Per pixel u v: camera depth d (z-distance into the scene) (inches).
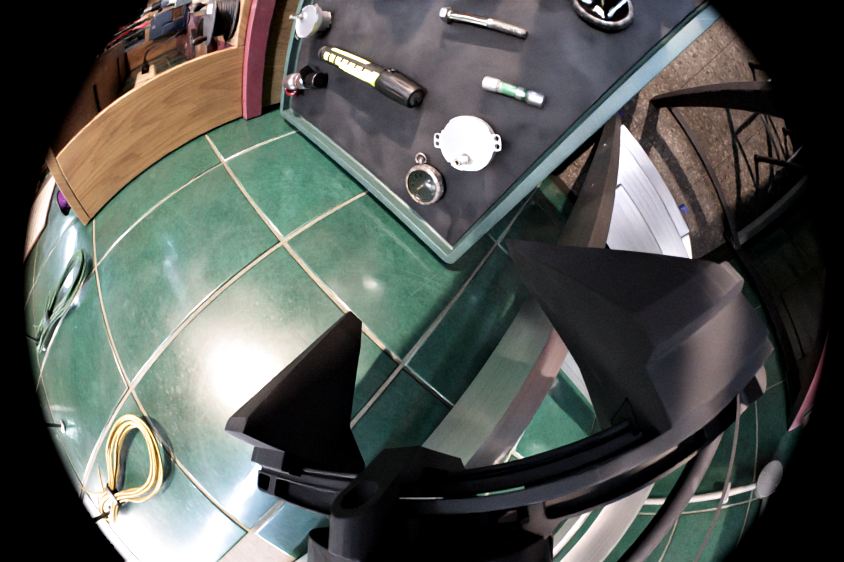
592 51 3.14
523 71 4.91
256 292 8.17
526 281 3.33
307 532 4.99
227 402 6.05
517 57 4.63
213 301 7.11
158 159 6.53
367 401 8.56
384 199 11.70
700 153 10.53
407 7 4.45
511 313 13.72
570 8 2.33
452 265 13.14
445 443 5.43
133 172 5.03
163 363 5.03
